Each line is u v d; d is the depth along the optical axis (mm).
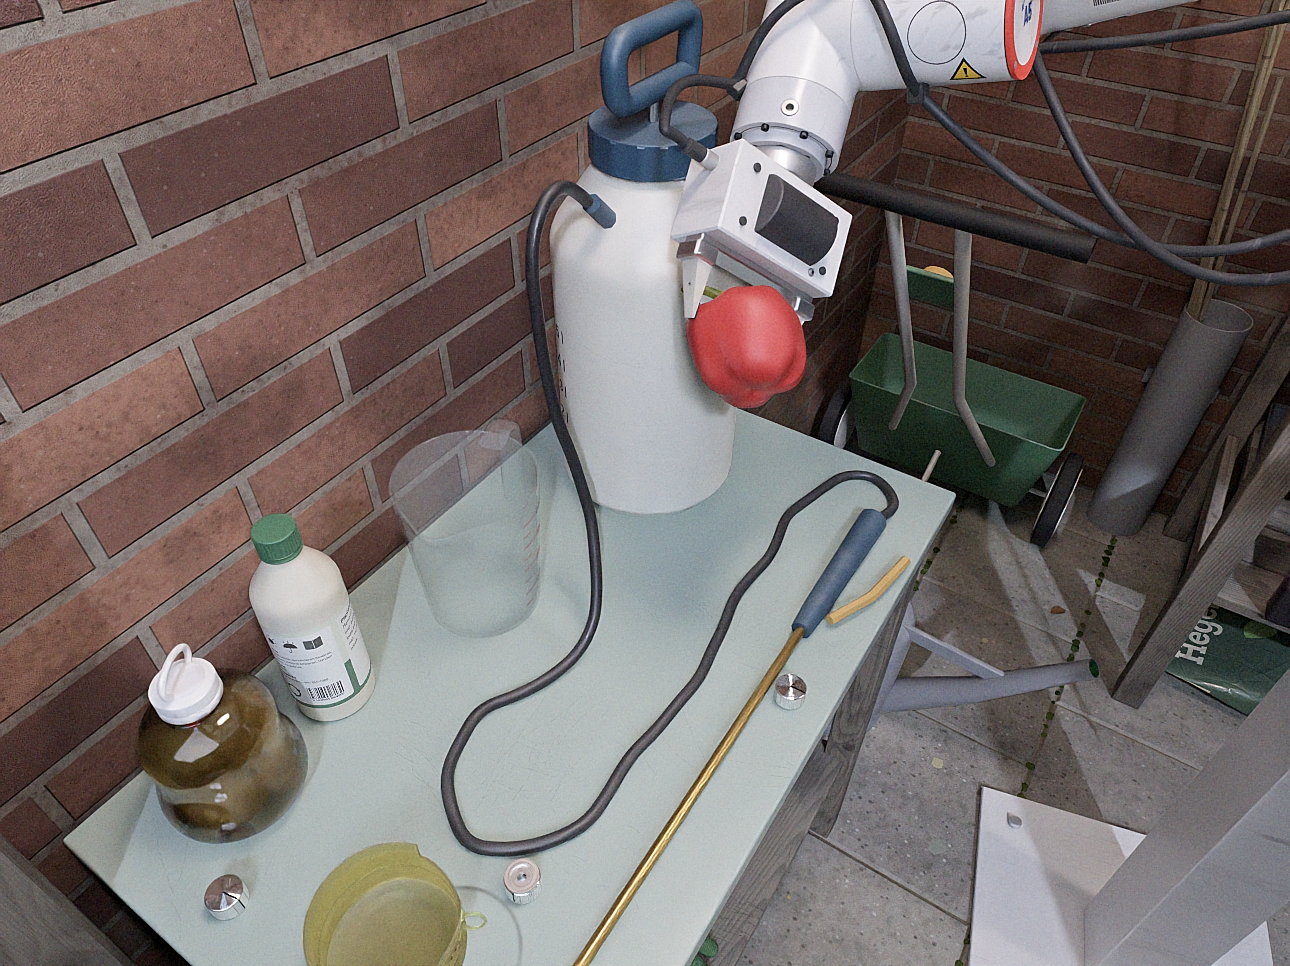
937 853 1344
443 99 691
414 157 688
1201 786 999
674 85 586
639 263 692
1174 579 1755
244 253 594
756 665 752
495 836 641
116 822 646
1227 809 926
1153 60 1437
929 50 568
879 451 1875
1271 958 1224
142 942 766
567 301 748
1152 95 1466
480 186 764
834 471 934
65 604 580
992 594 1724
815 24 599
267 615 618
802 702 718
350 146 633
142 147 510
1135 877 1118
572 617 789
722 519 881
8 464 514
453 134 714
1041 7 583
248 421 650
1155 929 1070
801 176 609
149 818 649
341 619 651
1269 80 1369
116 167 502
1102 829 1361
